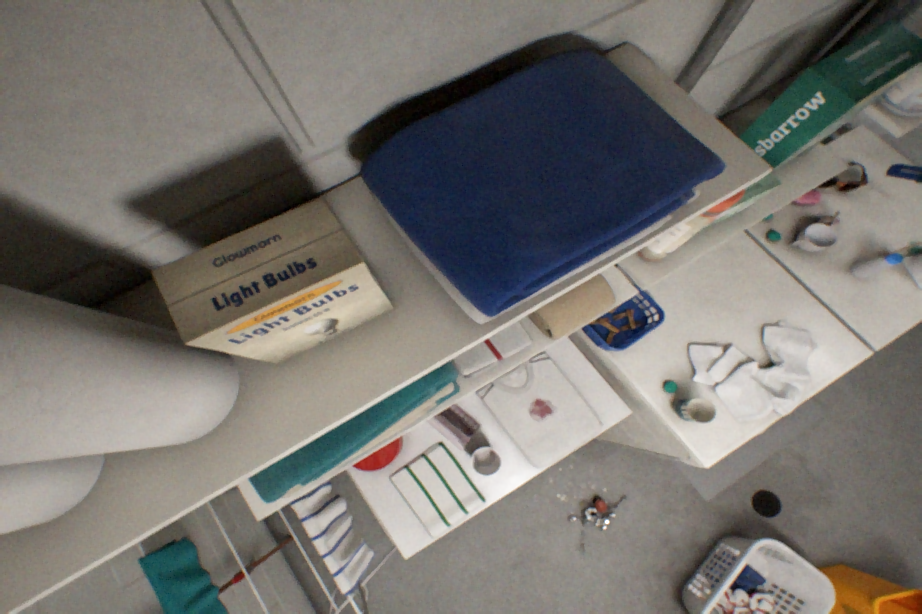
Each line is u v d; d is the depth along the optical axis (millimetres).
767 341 1162
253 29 235
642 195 311
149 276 374
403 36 291
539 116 334
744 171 393
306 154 345
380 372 342
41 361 182
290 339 306
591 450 2005
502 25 331
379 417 488
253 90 267
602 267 367
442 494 1139
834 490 1944
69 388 195
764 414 1106
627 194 312
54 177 249
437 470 1157
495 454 1137
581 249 296
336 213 384
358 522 1927
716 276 1228
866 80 593
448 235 307
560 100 337
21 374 174
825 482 1954
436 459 1164
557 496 1949
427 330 352
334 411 334
